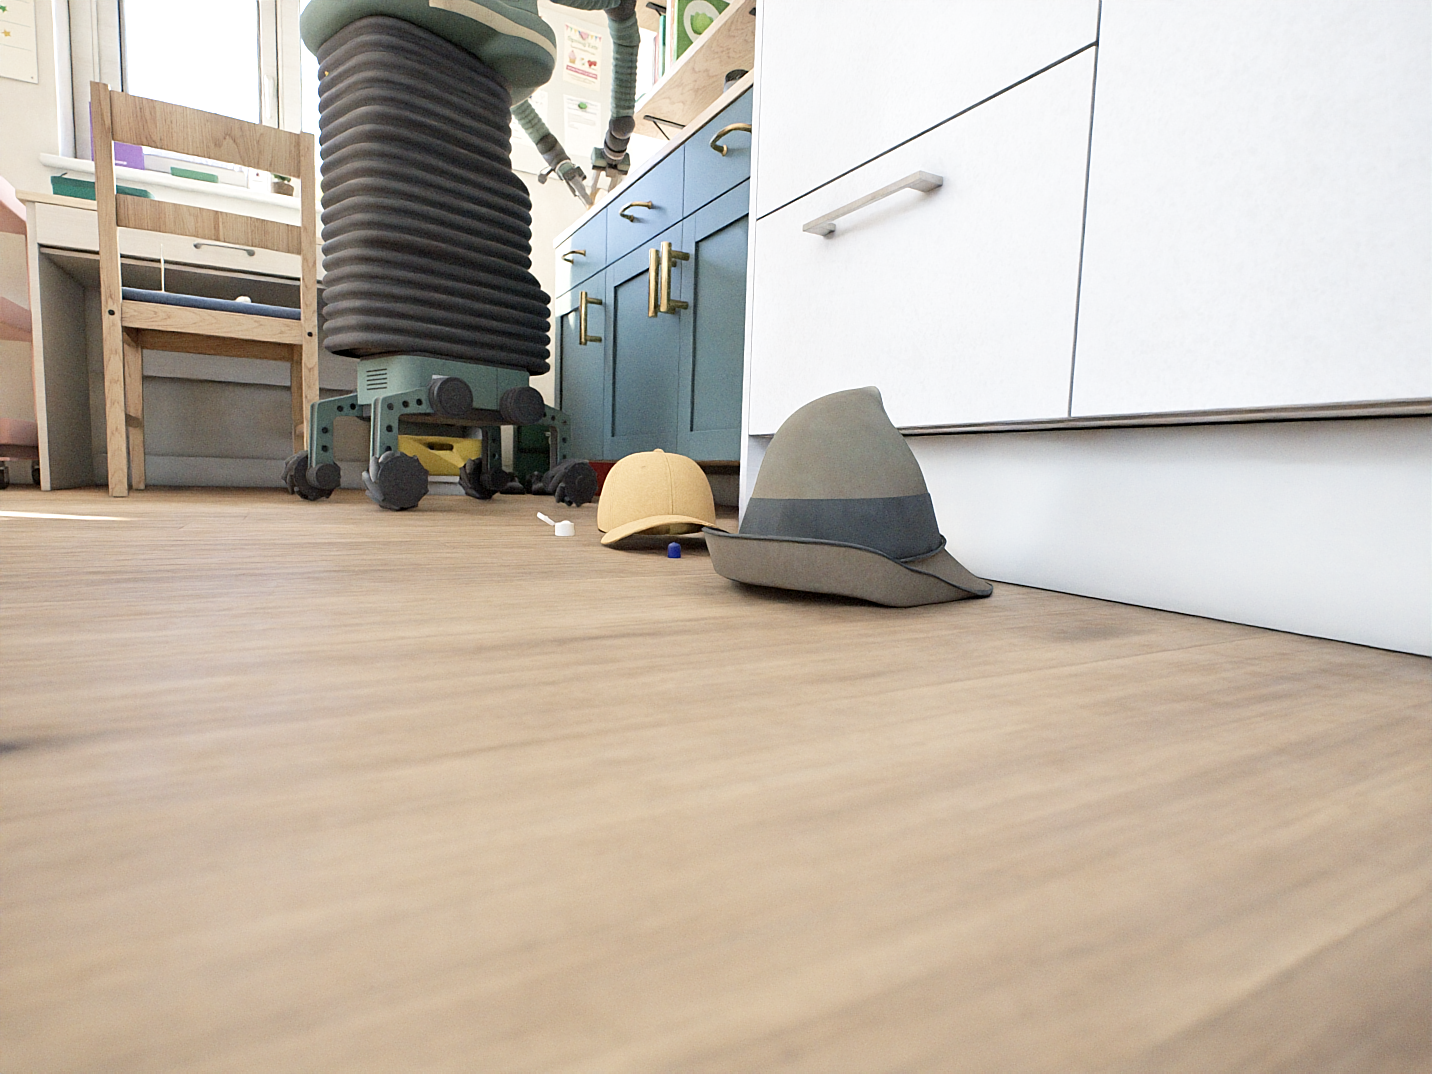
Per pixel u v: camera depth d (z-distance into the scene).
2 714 0.286
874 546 0.587
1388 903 0.185
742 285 1.415
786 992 0.147
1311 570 0.517
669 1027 0.136
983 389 0.681
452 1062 0.127
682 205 1.611
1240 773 0.267
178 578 0.613
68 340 2.075
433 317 1.652
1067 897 0.183
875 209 0.803
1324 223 0.452
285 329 1.862
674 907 0.174
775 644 0.445
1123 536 0.635
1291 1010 0.146
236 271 2.065
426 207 1.599
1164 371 0.538
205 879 0.179
